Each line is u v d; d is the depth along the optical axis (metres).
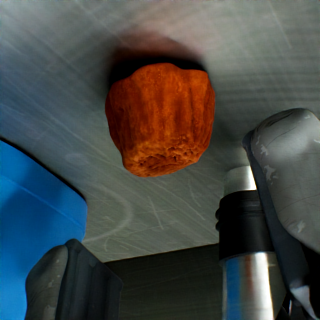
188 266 0.426
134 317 0.430
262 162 0.089
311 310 0.072
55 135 0.157
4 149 0.155
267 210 0.082
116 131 0.130
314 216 0.074
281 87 0.139
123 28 0.115
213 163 0.179
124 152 0.127
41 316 0.097
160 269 0.435
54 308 0.097
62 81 0.132
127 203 0.208
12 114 0.145
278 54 0.126
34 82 0.132
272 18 0.114
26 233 0.162
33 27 0.113
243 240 0.169
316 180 0.080
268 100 0.145
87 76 0.131
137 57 0.125
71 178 0.184
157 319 0.421
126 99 0.126
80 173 0.181
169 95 0.123
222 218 0.178
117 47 0.121
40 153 0.166
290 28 0.118
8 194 0.156
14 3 0.106
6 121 0.148
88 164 0.175
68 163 0.174
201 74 0.127
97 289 0.107
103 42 0.119
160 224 0.231
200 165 0.180
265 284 0.163
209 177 0.189
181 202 0.209
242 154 0.174
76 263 0.107
